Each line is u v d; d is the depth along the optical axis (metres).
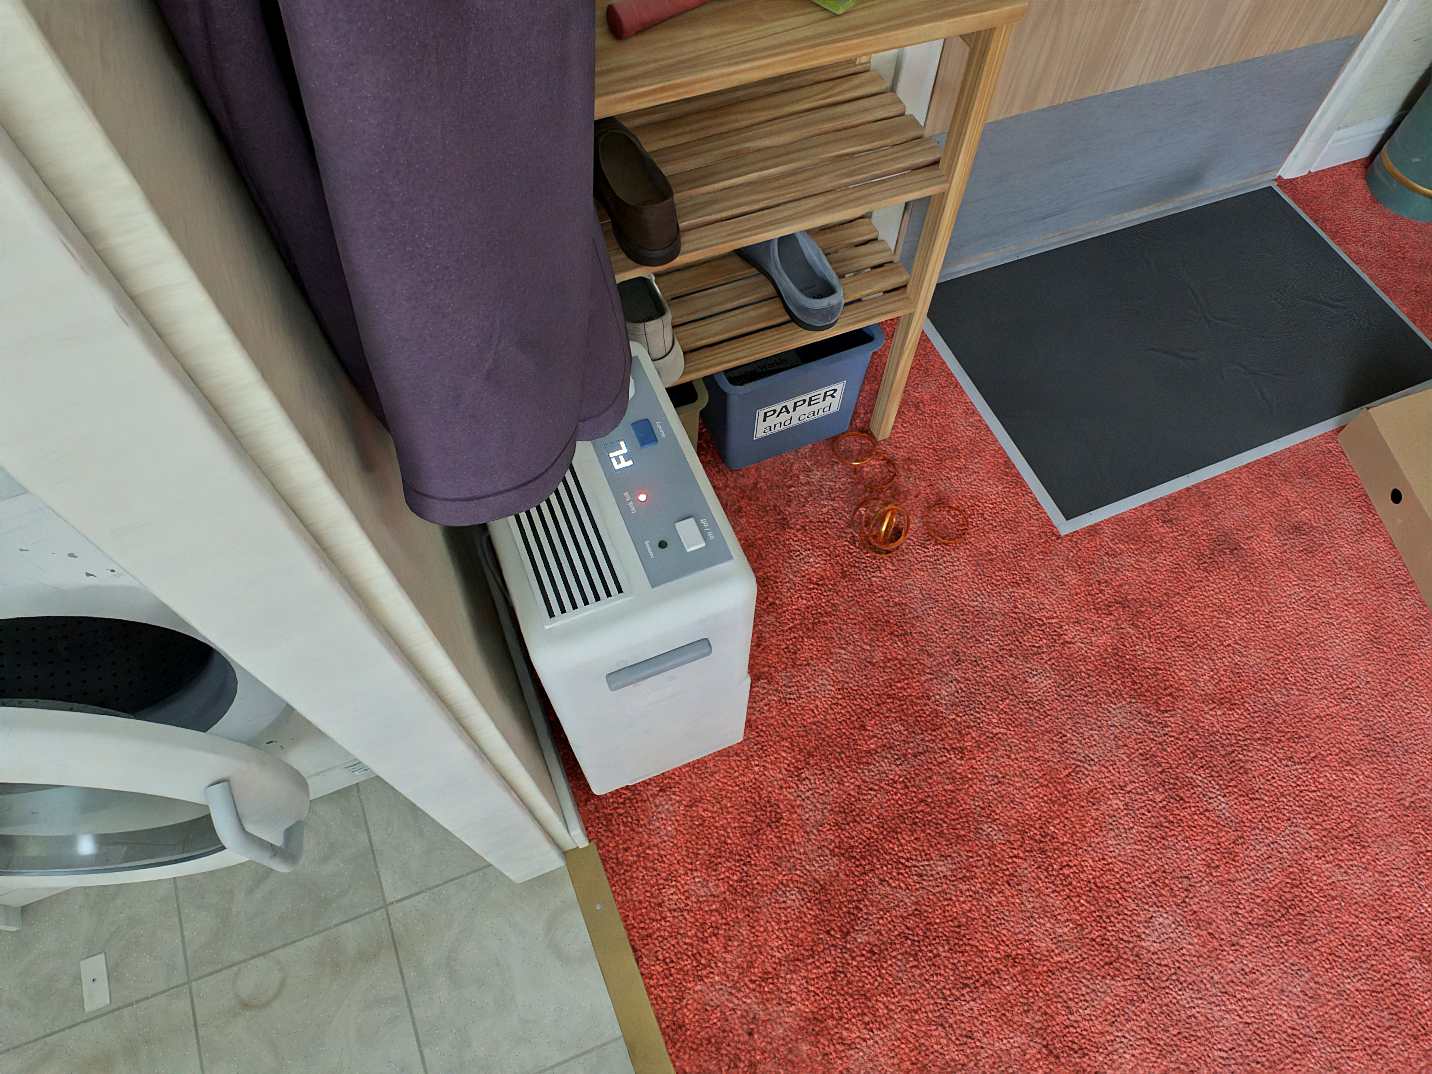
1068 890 1.134
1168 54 1.386
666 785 1.192
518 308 0.438
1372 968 1.089
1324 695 1.264
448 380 0.431
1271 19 1.404
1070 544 1.376
